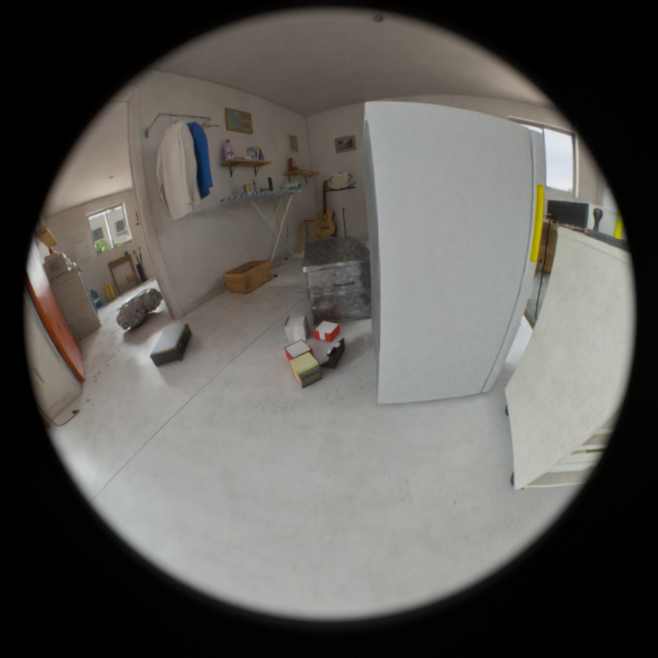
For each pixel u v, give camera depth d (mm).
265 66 1055
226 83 1159
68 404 587
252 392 795
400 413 639
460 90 1354
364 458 518
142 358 1051
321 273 1059
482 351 519
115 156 1419
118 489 319
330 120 2436
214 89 1116
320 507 396
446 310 472
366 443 562
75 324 1365
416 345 534
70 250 1973
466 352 527
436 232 386
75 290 1337
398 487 419
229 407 726
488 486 337
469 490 350
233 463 515
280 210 2553
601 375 135
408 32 608
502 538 195
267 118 1881
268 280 2006
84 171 1179
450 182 328
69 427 455
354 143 2523
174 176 1006
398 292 467
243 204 1985
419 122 274
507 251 371
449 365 557
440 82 1300
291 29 611
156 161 1004
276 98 1765
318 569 242
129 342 1264
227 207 1808
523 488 262
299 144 2581
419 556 237
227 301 1706
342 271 1063
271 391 796
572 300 242
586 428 136
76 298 1362
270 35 641
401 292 466
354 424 630
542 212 297
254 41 670
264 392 793
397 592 166
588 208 249
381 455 517
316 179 3098
